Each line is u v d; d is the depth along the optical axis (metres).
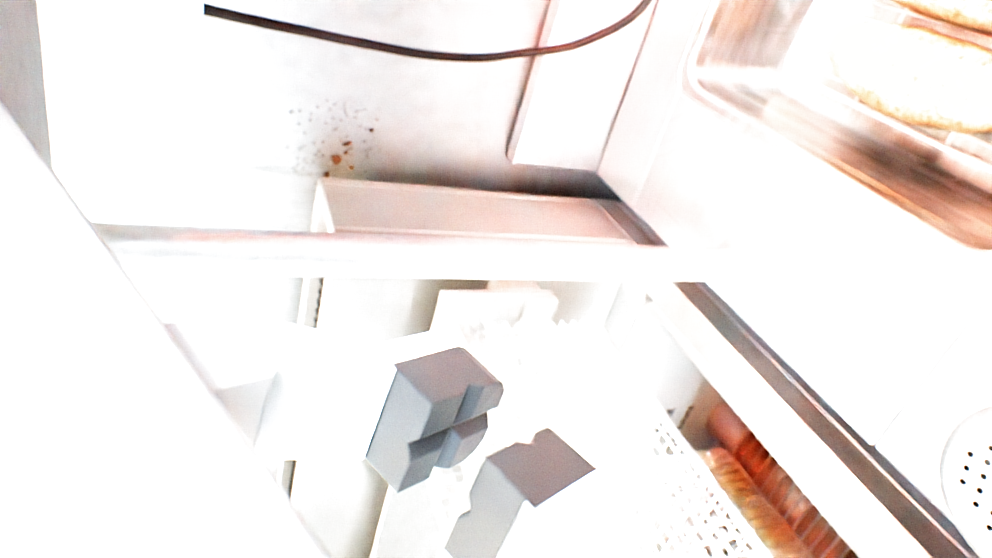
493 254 0.387
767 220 0.477
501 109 0.633
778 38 0.565
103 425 0.055
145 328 0.068
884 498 0.399
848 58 0.481
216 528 0.050
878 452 0.438
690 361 0.677
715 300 0.566
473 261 0.381
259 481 0.057
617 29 0.476
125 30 0.479
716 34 0.549
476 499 0.084
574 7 0.574
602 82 0.628
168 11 0.231
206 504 0.052
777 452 0.462
